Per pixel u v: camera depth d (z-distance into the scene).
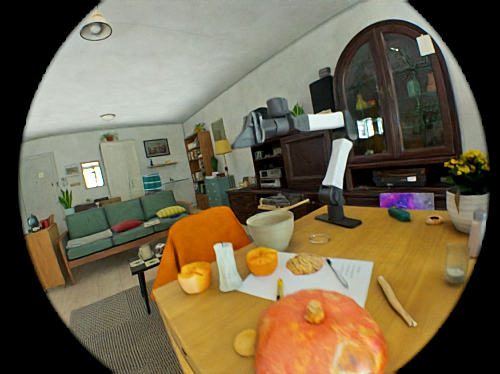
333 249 0.610
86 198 4.430
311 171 2.278
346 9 1.949
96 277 2.316
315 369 0.188
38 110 2.556
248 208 3.296
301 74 2.593
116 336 1.285
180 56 2.405
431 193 1.358
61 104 2.719
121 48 1.934
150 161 5.371
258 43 2.461
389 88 1.524
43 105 2.488
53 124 3.373
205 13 1.739
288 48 2.646
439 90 1.258
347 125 0.785
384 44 1.467
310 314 0.242
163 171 5.577
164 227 2.883
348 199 1.940
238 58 2.768
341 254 0.572
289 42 2.551
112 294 1.890
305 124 0.702
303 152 2.308
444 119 1.280
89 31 1.045
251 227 0.646
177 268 1.005
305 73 2.545
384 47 1.470
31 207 3.665
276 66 2.873
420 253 0.478
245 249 0.730
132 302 1.714
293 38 2.463
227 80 3.482
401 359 0.232
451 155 1.298
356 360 0.187
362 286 0.420
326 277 0.482
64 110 2.968
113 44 1.825
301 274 0.509
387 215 0.775
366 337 0.208
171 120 5.373
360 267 0.490
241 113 3.719
